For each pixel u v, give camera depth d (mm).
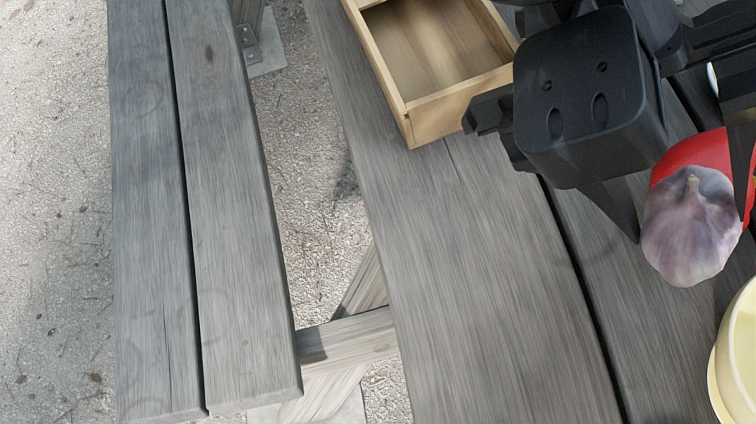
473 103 294
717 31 193
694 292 367
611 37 172
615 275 411
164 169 1122
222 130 1105
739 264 353
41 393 1538
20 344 1647
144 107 1225
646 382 361
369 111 609
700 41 201
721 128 351
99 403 1450
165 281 1003
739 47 183
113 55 1348
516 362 424
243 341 887
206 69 1199
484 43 572
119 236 1093
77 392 1493
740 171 204
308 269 1376
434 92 576
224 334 907
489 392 425
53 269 1727
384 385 1162
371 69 633
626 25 168
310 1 723
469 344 451
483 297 464
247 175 1032
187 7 1318
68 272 1697
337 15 692
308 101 1609
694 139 362
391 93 544
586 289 431
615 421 361
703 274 233
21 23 2429
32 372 1583
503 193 497
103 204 1763
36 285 1726
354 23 634
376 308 855
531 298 442
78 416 1457
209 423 1300
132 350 966
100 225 1725
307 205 1457
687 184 224
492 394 423
